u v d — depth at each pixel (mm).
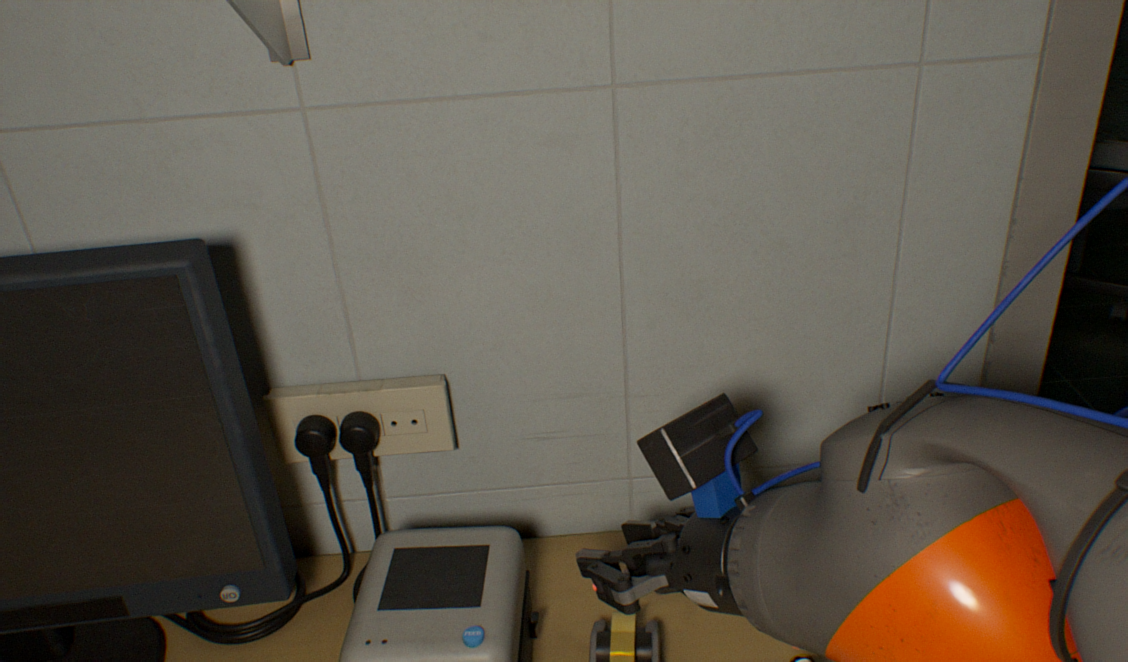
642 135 773
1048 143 785
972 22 742
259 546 747
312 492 939
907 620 460
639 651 767
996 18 741
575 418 911
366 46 726
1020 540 454
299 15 705
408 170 778
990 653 440
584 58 740
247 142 759
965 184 811
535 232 811
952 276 855
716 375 895
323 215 794
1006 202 821
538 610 883
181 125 749
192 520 726
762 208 812
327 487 874
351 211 793
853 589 482
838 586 491
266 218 792
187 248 639
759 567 553
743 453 626
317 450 845
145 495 710
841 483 502
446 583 737
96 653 848
